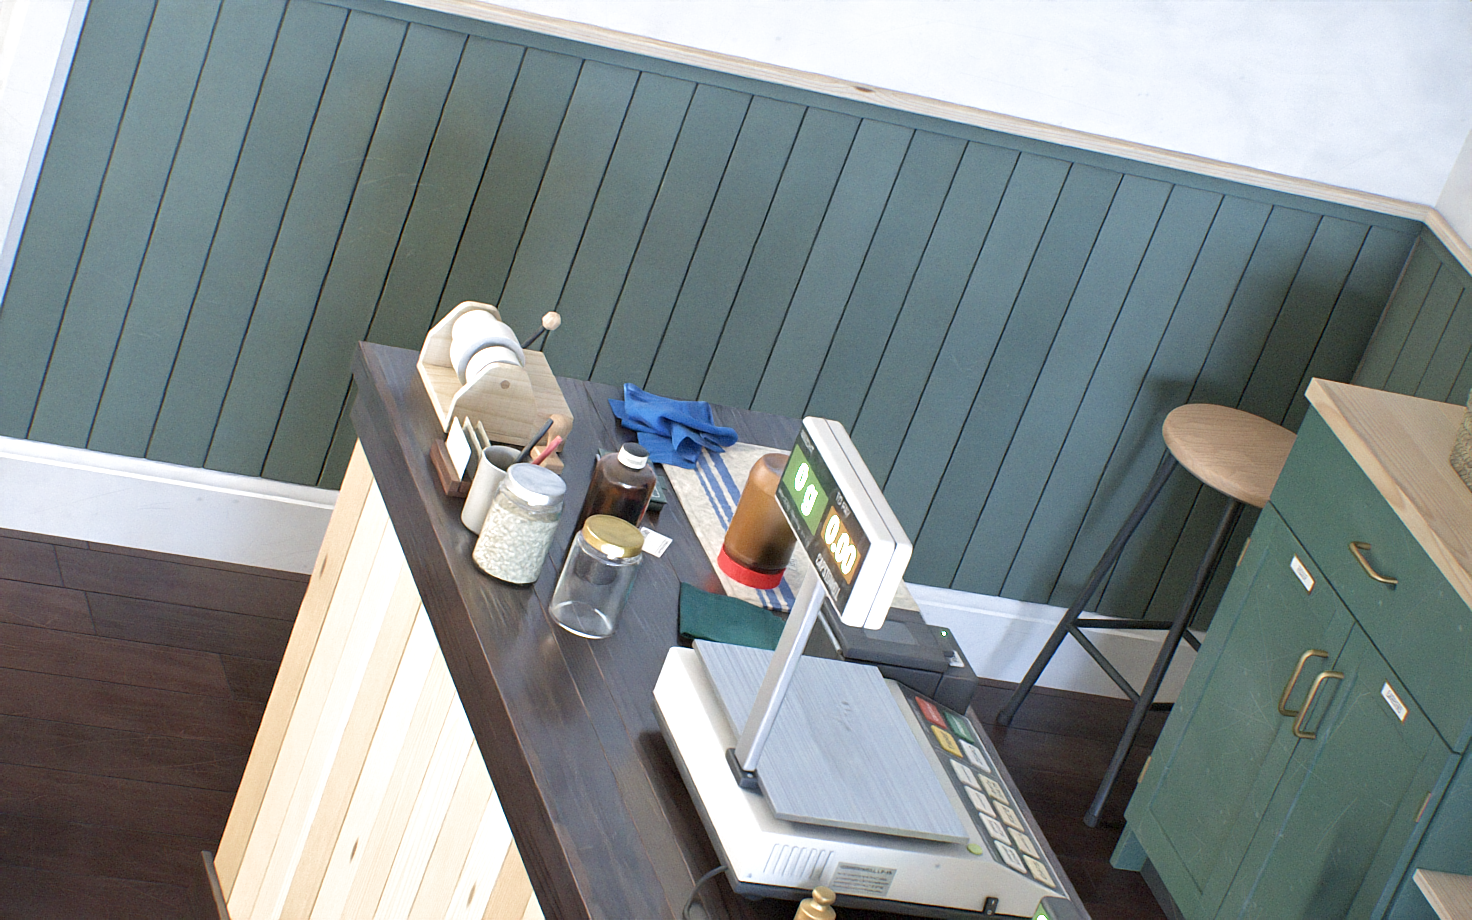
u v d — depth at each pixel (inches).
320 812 204.73
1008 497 271.82
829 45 250.50
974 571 274.28
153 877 224.22
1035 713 276.86
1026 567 275.31
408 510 195.25
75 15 235.81
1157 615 280.59
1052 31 254.32
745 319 258.78
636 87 247.95
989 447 269.23
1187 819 253.30
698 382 260.32
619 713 182.30
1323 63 261.08
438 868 188.00
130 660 243.11
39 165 240.17
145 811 229.62
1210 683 253.25
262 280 248.00
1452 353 264.13
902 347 263.18
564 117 247.70
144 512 253.76
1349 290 270.55
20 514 251.40
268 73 240.63
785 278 257.99
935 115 253.90
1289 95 261.66
